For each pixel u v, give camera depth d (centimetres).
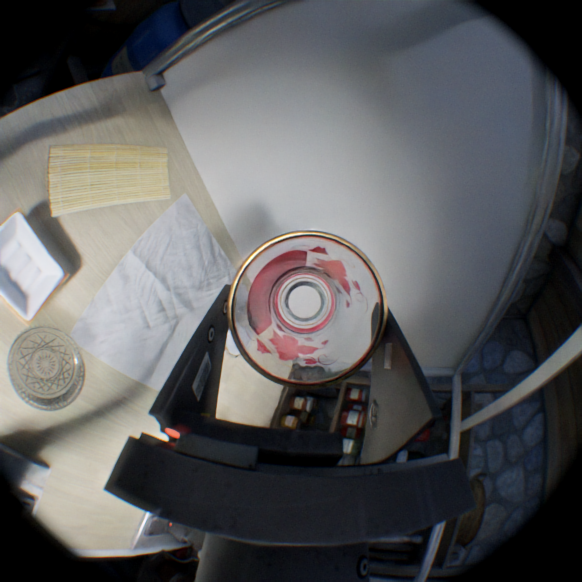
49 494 11.4
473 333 53.4
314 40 20.5
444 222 35.9
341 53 21.2
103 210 28.0
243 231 56.8
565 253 57.7
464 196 30.5
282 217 49.6
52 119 15.2
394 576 27.2
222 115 34.7
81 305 25.6
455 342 59.4
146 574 33.5
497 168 23.6
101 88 20.5
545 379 19.6
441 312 52.9
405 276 49.3
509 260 33.6
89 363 26.0
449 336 58.4
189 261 47.0
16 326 15.3
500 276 37.2
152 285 38.4
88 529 13.8
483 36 9.3
